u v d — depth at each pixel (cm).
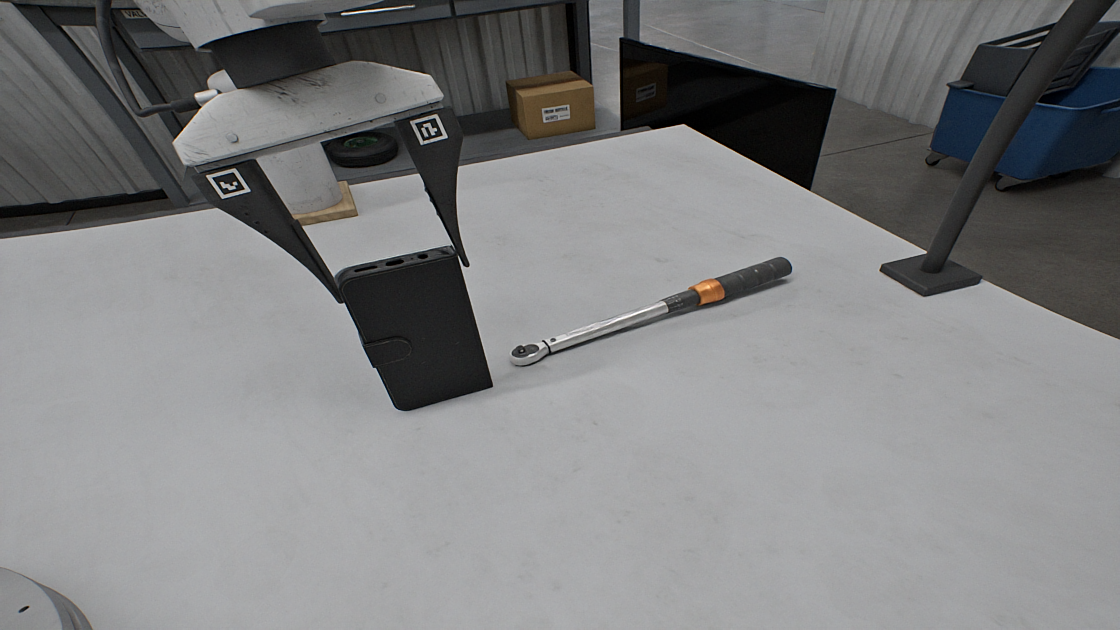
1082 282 178.6
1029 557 40.3
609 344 60.0
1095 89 218.0
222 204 41.1
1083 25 47.5
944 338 57.0
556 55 287.0
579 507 45.1
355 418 54.6
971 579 39.2
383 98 39.4
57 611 39.4
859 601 38.4
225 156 39.5
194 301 72.7
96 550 46.2
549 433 51.2
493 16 268.5
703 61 196.9
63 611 40.1
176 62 250.0
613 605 39.2
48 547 46.9
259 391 58.7
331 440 52.7
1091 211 207.9
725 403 52.4
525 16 271.4
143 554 45.4
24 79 245.1
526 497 46.2
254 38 35.9
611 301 66.0
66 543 47.0
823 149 268.8
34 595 40.4
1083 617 37.9
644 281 68.6
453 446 50.9
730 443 48.8
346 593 41.4
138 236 87.8
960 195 57.2
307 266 44.3
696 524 43.3
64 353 66.2
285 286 73.9
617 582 40.3
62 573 45.1
